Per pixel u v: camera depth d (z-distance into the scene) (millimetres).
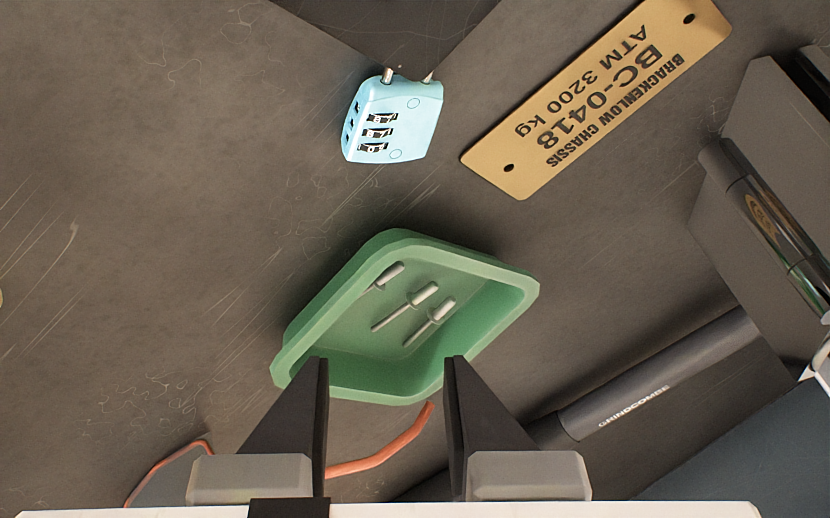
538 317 535
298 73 351
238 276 422
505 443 194
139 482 517
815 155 409
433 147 404
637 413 674
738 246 477
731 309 581
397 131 371
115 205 368
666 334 602
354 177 401
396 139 374
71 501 508
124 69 325
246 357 468
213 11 320
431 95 363
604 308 552
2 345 404
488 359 550
